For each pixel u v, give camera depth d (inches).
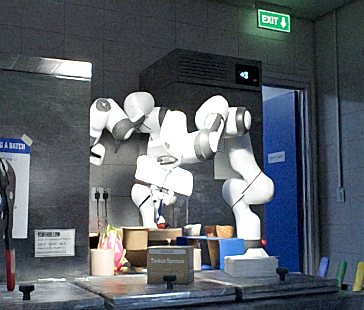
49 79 58.09
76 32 149.71
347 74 174.10
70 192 58.18
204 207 132.67
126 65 155.87
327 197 180.90
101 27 153.24
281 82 181.41
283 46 183.07
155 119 104.01
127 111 98.90
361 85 168.33
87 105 59.83
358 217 167.72
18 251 55.22
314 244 182.39
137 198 105.65
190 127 132.62
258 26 172.65
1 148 55.22
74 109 59.11
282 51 182.70
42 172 56.97
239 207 94.83
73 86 59.26
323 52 185.03
